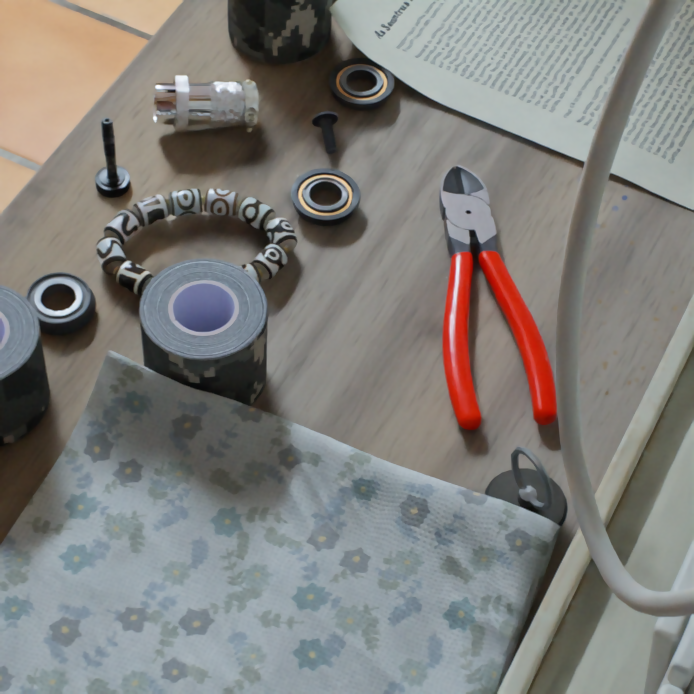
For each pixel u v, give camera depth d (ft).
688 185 2.803
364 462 2.380
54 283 2.588
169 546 2.332
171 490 2.385
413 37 2.982
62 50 6.951
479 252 2.665
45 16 7.069
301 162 2.805
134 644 2.241
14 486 2.406
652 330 2.621
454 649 2.250
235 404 2.395
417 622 2.279
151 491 2.383
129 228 2.650
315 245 2.698
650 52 1.038
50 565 2.314
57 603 2.276
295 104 2.886
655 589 1.919
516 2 3.049
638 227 2.748
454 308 2.583
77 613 2.265
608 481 1.958
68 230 2.697
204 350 2.351
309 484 2.383
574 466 1.289
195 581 2.301
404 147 2.835
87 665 2.220
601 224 2.749
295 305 2.623
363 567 2.324
